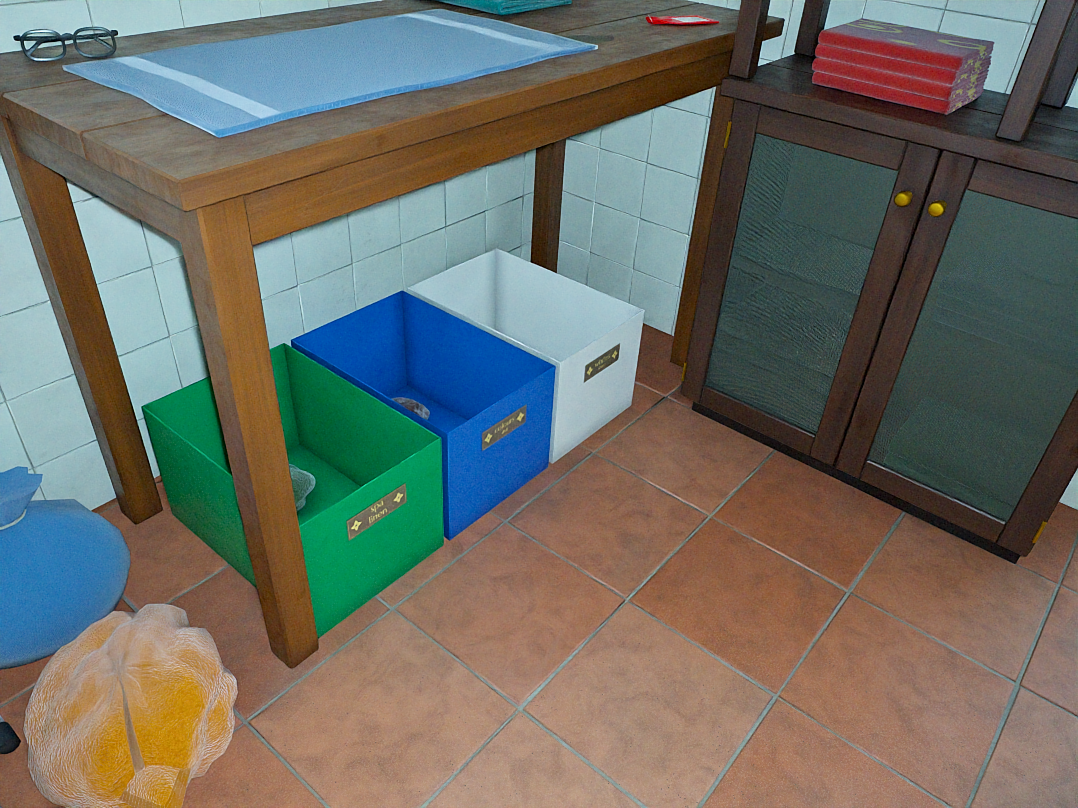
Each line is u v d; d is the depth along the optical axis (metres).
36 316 1.400
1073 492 1.777
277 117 0.993
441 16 1.527
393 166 1.092
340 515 1.324
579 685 1.366
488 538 1.632
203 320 1.001
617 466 1.841
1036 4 1.460
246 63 1.193
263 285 1.739
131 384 1.593
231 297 0.968
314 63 1.212
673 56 1.441
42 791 1.122
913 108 1.413
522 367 1.728
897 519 1.743
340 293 1.919
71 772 1.093
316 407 1.708
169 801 1.075
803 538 1.677
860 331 1.580
